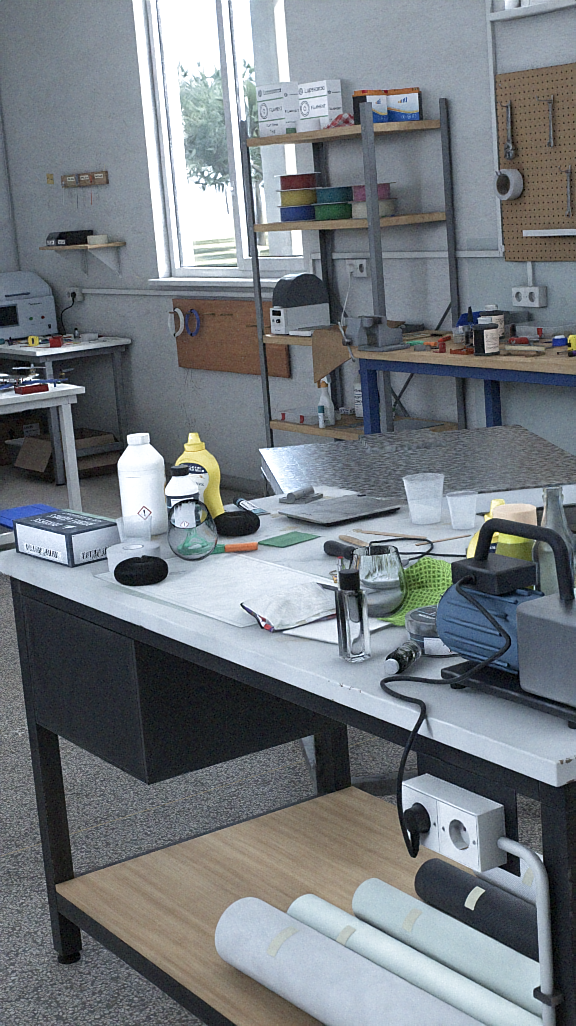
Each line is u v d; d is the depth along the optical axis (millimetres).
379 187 6319
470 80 6158
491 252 6208
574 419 6008
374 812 3426
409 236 6642
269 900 3045
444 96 6301
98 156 8807
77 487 6789
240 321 7804
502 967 2573
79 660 2899
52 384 6898
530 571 2009
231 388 8058
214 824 3893
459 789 1978
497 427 4547
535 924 2702
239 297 7841
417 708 2001
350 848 3252
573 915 1856
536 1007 2493
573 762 1796
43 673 3051
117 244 8691
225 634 2404
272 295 7561
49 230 9487
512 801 1903
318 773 3767
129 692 2746
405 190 6610
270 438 7039
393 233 6728
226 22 7634
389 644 2284
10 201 9852
